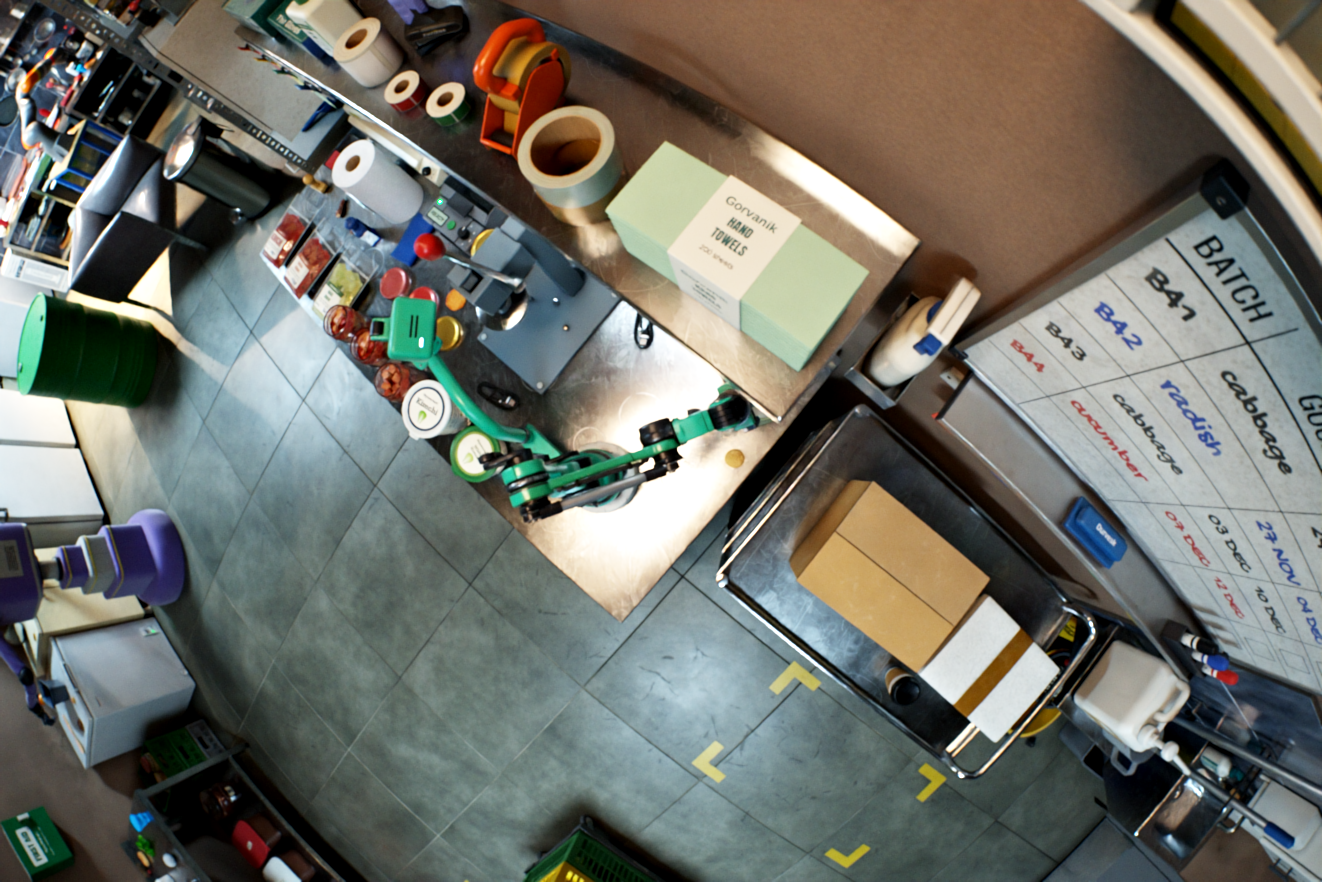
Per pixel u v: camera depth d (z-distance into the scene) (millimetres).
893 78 347
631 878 1822
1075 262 359
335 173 1037
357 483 2196
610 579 1147
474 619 2097
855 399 1321
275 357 2298
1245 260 192
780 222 469
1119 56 181
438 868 2091
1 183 1796
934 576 898
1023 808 1747
